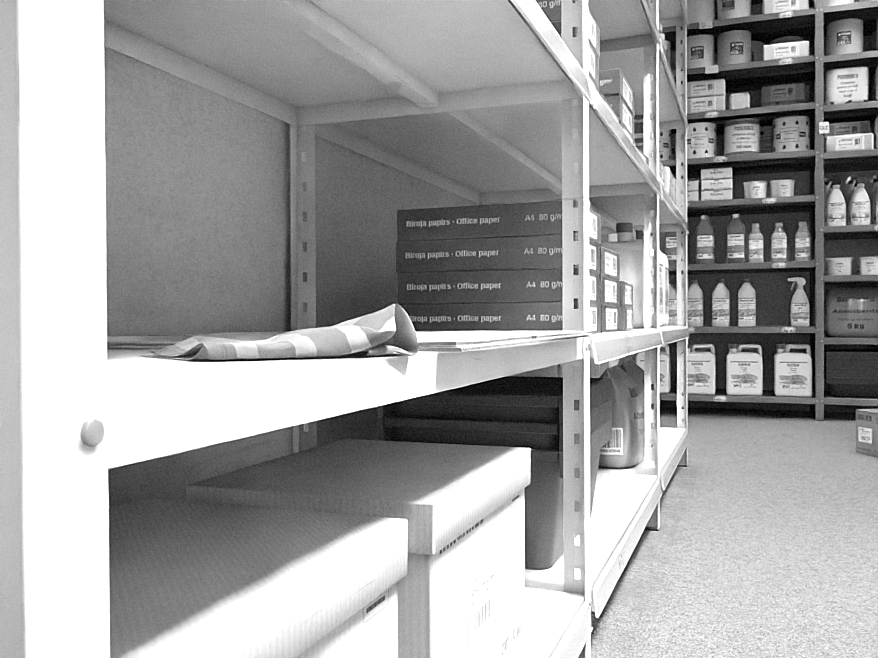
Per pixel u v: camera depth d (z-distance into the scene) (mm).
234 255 1260
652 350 5248
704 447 3557
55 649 293
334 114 1373
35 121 286
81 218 305
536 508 1340
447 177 2080
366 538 619
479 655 876
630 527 1645
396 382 583
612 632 1461
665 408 5119
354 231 1640
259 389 421
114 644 418
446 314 1361
